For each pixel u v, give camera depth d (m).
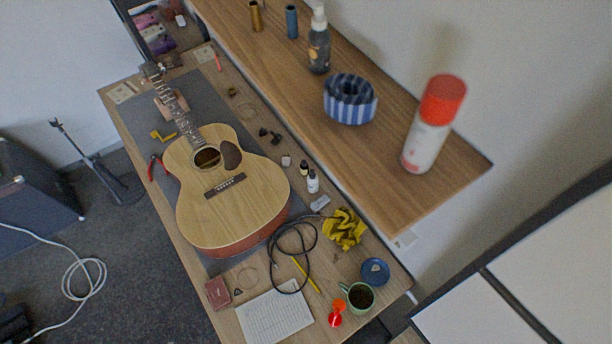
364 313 1.035
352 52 0.714
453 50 0.519
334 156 0.582
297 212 1.249
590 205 0.388
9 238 2.047
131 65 2.168
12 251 2.125
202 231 1.109
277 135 1.364
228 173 1.219
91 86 2.121
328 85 0.612
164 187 1.323
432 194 0.539
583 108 0.408
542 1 0.388
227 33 0.758
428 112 0.443
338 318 1.055
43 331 1.934
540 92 0.439
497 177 0.577
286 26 0.764
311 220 1.234
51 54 1.892
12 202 1.892
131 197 2.311
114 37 1.997
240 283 1.128
